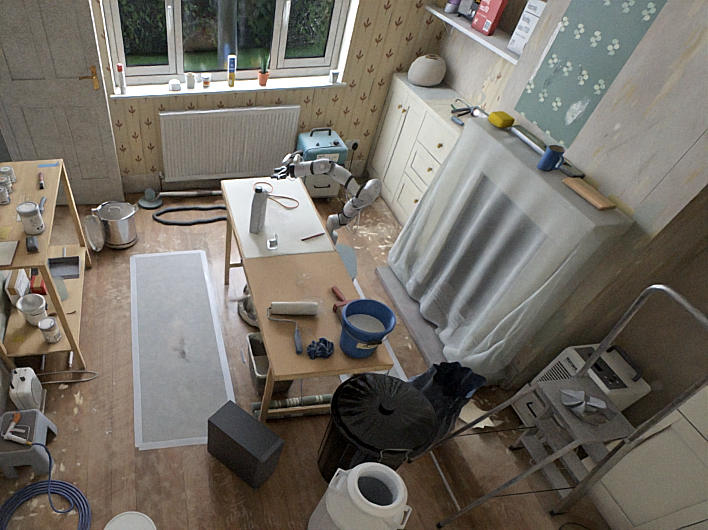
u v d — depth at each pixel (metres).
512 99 2.415
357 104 3.738
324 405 2.391
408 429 1.839
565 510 2.169
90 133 3.517
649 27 1.730
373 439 1.824
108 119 3.426
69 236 3.722
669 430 1.819
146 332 3.016
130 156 3.871
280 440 2.061
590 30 1.958
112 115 3.583
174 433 2.522
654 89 1.735
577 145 2.073
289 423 2.560
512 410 2.604
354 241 3.649
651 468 1.904
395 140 3.630
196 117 3.585
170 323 3.069
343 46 3.471
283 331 1.978
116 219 3.372
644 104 1.775
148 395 2.689
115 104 3.520
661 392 2.114
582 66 2.010
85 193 3.924
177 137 3.700
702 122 1.595
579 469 1.936
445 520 2.128
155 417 2.590
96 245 3.565
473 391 2.057
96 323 3.079
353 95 3.675
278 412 2.374
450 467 2.380
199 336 2.991
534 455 2.202
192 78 3.452
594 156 1.998
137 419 2.583
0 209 2.428
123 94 3.455
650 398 2.166
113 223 3.381
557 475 2.132
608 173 1.944
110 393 2.704
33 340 2.705
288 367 1.849
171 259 3.511
